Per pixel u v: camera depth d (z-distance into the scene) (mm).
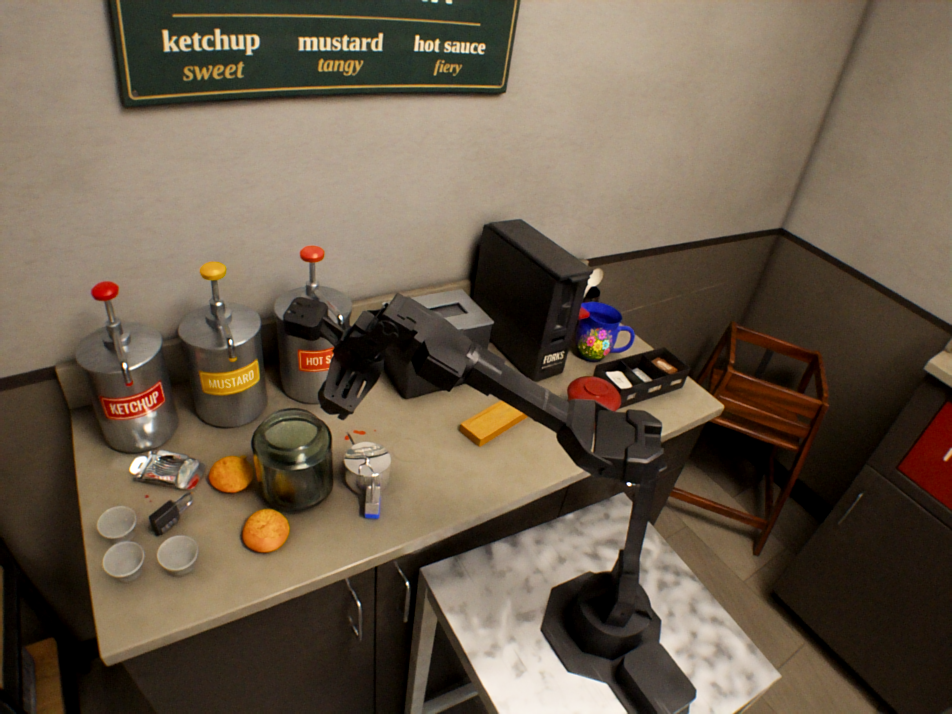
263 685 996
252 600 806
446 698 1457
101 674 1445
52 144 799
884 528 1525
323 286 1164
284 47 904
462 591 986
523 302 1275
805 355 2088
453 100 1153
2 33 689
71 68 758
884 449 1487
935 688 1462
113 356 889
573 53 1237
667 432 1253
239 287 1132
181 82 846
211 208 1009
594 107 1360
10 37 696
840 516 1642
